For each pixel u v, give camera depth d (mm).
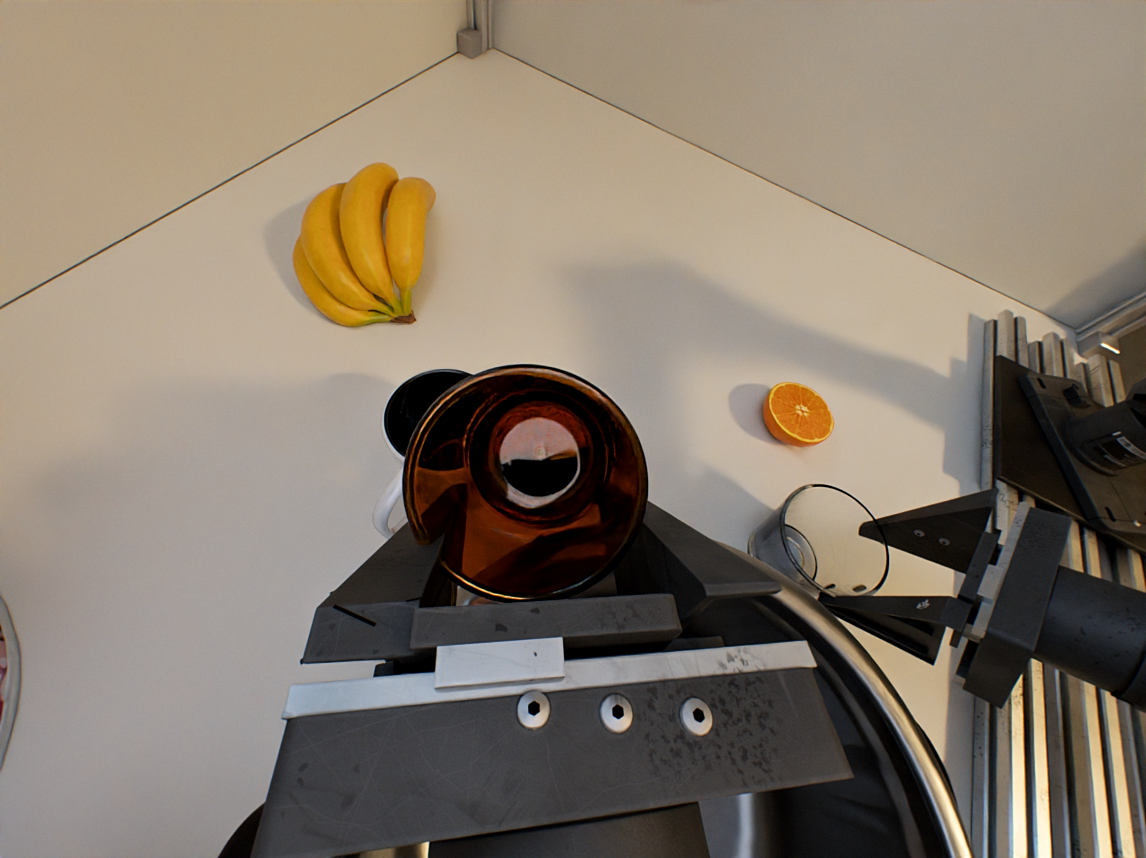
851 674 192
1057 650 231
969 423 518
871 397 510
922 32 497
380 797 67
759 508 418
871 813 194
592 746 75
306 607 316
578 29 648
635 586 146
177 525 326
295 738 70
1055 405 489
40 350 368
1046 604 228
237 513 337
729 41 580
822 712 84
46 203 372
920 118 551
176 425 359
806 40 546
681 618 109
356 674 303
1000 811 314
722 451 440
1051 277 612
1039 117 505
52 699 271
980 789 332
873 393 513
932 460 482
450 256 496
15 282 379
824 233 645
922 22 492
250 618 308
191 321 404
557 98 687
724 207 631
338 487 359
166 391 370
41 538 308
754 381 490
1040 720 341
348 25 524
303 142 540
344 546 339
